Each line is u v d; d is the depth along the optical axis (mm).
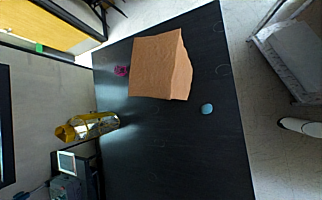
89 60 2330
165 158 645
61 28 1640
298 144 1026
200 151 562
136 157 734
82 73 1518
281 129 1074
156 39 280
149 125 690
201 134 560
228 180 511
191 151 582
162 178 653
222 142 521
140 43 300
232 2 1243
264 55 1044
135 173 738
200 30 561
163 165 650
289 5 1048
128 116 762
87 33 1849
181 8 1490
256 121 1155
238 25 1219
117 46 804
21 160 909
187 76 446
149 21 1704
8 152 849
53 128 1134
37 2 1263
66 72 1330
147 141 697
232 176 504
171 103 628
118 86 801
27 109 984
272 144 1103
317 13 974
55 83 1209
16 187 866
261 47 1032
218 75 527
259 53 1143
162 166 653
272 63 1003
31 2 1227
